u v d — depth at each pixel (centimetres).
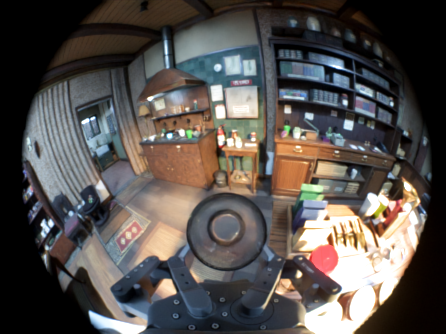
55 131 58.9
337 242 30.6
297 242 30.3
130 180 259.6
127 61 160.0
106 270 72.2
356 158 103.8
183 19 94.8
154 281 6.3
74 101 85.5
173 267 7.0
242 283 5.8
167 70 131.6
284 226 45.0
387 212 24.8
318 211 30.6
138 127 260.8
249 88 143.4
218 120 191.8
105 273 67.8
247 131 186.4
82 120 239.4
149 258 7.4
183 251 10.0
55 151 65.7
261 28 94.2
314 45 70.3
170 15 75.1
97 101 138.4
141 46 132.0
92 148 303.3
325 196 151.6
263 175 217.3
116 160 390.3
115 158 384.7
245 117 166.8
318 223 26.5
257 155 201.9
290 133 150.9
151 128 248.6
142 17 54.7
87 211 111.2
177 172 208.5
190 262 10.2
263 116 166.1
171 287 79.2
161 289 75.1
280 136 142.3
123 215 161.9
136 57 156.2
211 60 141.3
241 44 117.2
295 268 7.1
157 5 43.9
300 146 129.6
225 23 100.4
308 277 5.1
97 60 79.3
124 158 374.4
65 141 85.7
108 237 118.4
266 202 172.8
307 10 47.5
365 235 26.4
